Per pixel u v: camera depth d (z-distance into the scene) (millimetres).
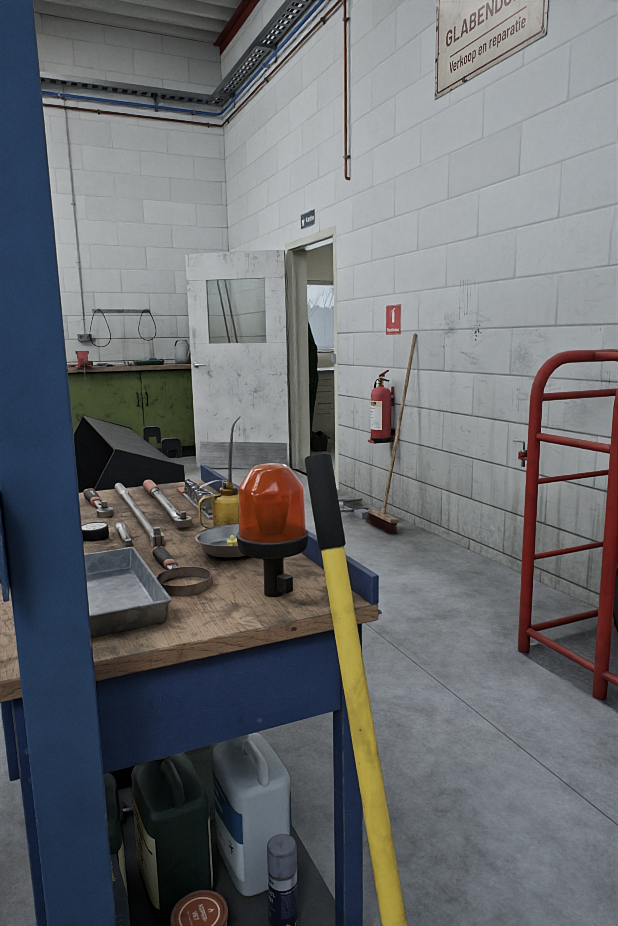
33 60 642
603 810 1787
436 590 3342
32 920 1480
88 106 6835
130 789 1650
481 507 3818
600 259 2890
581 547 2778
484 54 3432
